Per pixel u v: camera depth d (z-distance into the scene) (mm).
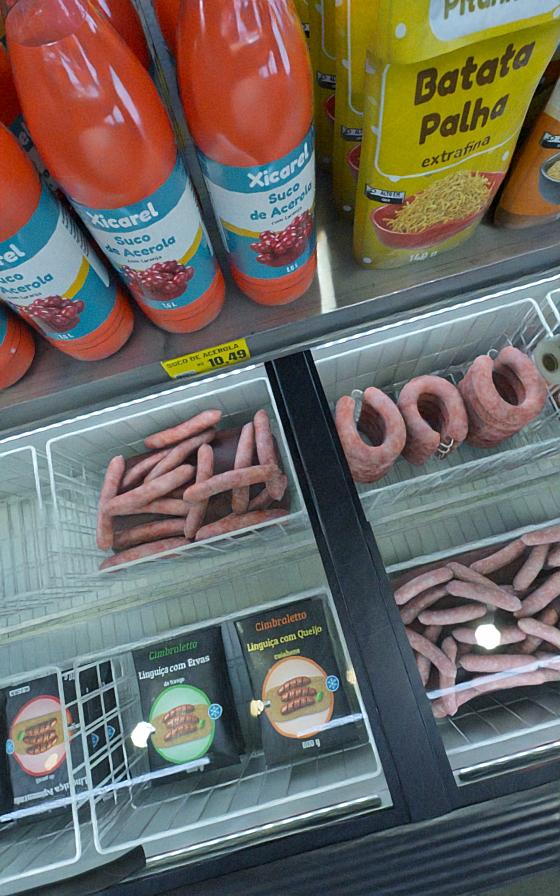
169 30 309
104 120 251
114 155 265
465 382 999
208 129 277
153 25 586
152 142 274
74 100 241
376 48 257
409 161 325
